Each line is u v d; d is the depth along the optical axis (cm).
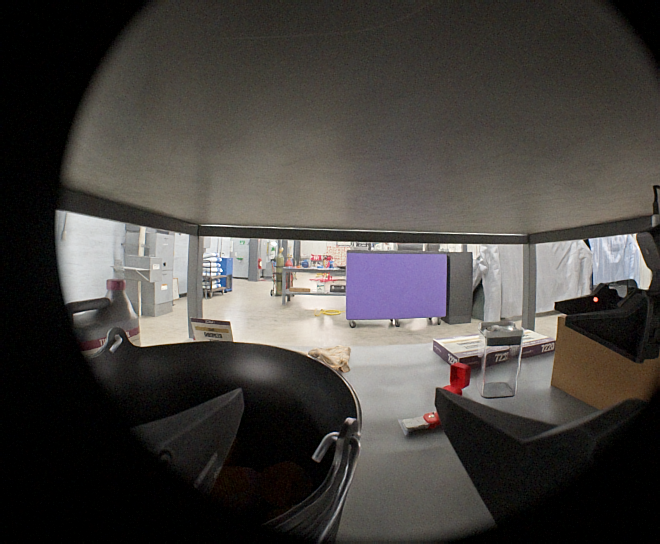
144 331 255.0
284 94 15.3
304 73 13.4
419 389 62.2
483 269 411.7
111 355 20.7
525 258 113.0
